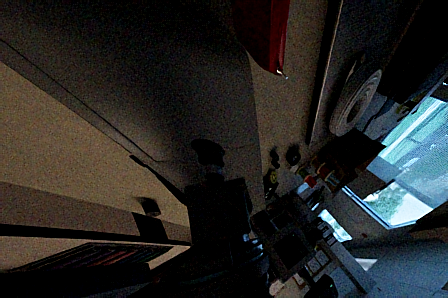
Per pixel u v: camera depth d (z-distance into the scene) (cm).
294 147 51.3
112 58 11.9
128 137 15.0
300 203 288.2
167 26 12.7
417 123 174.4
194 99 15.2
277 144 44.4
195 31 13.8
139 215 59.9
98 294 39.7
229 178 26.5
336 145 66.1
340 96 39.1
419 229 24.8
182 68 13.6
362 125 74.6
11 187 82.0
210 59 14.2
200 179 22.8
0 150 21.6
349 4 26.9
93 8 11.2
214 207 6.8
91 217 106.6
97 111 13.2
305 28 28.0
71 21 10.9
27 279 34.5
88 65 11.8
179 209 41.5
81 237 34.4
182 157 18.7
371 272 265.6
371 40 34.8
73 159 24.0
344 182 83.7
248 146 23.3
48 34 10.9
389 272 231.5
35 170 23.7
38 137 21.6
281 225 272.5
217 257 7.3
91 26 11.2
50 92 12.0
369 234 361.2
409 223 260.8
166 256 58.2
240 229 7.3
